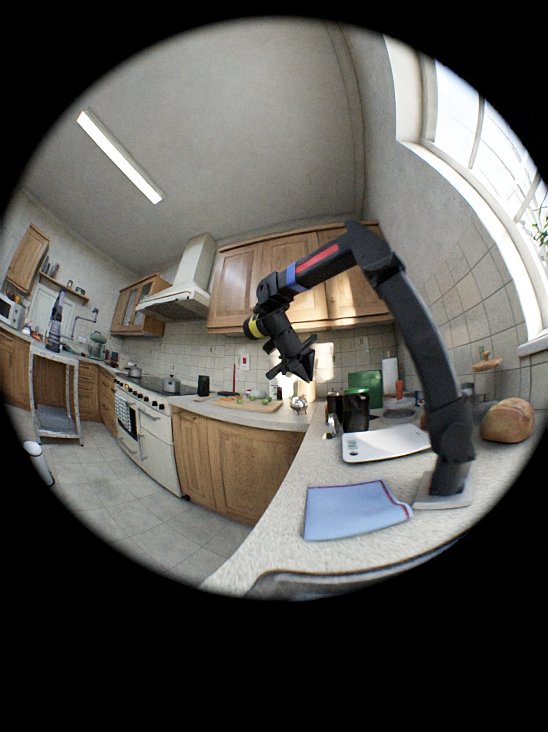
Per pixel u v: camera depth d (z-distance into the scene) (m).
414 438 0.225
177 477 0.575
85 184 0.602
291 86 0.416
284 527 0.080
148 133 0.542
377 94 0.254
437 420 0.102
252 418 0.613
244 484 0.514
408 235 0.698
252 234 1.862
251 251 1.355
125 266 2.195
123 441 0.757
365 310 0.919
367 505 0.093
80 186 0.572
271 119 0.686
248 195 1.377
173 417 0.747
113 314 1.970
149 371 1.665
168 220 1.528
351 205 1.432
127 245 1.746
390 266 0.200
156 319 1.706
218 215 1.583
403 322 0.174
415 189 0.483
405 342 0.167
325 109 0.575
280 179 1.219
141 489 0.421
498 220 0.153
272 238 1.319
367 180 1.015
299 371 0.356
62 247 0.892
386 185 0.749
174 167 0.949
